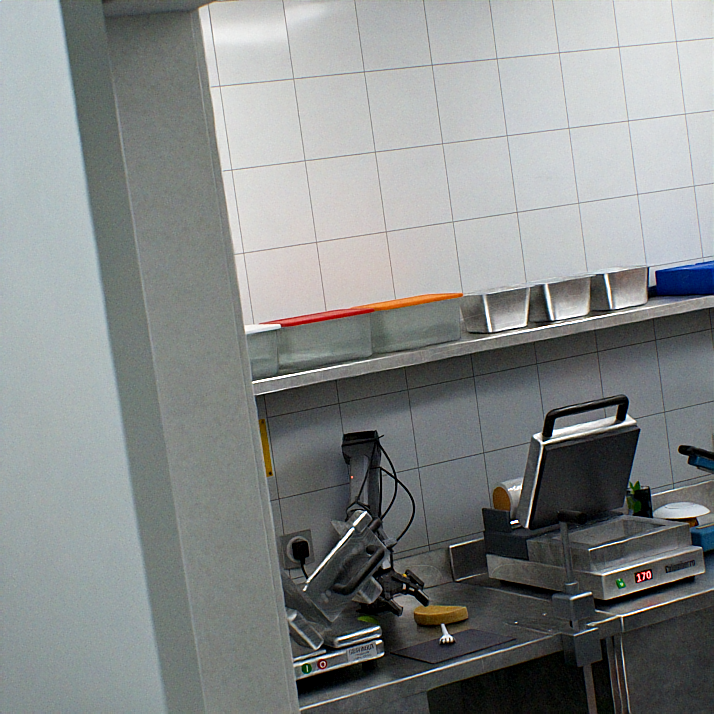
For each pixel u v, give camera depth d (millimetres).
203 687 1659
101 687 1625
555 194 4879
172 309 1639
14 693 1848
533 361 4851
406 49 4646
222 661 1668
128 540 1511
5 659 1855
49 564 1690
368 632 3924
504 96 4795
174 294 1640
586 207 4930
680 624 4243
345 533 3974
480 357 4768
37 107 1527
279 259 4476
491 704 4603
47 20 1477
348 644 3902
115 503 1522
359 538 3866
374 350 4524
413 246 4664
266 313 4461
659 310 4702
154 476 1497
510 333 4477
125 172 1482
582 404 4379
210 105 1662
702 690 4278
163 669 1503
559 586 4359
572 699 4289
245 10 4422
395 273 4638
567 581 4029
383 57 4613
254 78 4436
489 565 4611
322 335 4537
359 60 4579
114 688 1597
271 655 1693
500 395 4800
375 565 3823
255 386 4136
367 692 3785
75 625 1656
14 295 1651
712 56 5140
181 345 1644
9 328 1678
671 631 4230
